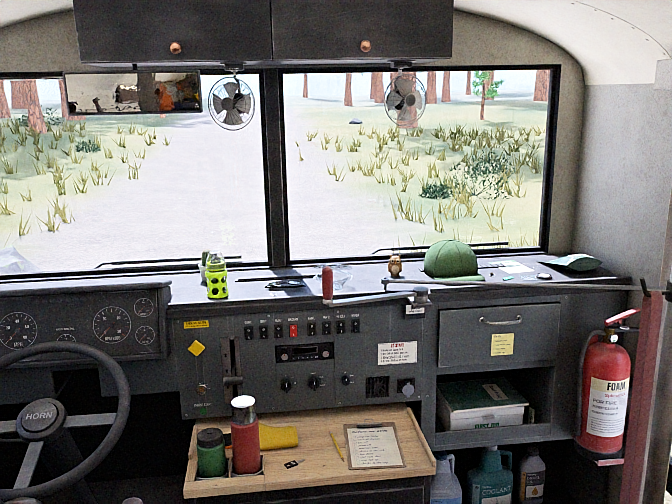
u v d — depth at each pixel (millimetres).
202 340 1921
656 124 1886
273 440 1871
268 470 1773
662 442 987
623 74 2029
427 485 1806
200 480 1739
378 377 2027
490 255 2407
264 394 1994
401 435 1939
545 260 2313
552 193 2374
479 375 2384
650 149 1921
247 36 1818
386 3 1844
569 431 2180
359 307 1961
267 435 1882
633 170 2014
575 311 2064
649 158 1929
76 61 2043
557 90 2287
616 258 2137
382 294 1867
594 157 2245
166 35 1789
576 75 2271
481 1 1942
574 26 1950
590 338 1975
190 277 2185
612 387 1957
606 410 1980
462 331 2015
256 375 1974
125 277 2234
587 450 2040
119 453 2273
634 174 2010
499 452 2365
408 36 1876
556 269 2197
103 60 1784
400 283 2073
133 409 2237
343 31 1849
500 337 2037
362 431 1959
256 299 1899
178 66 2087
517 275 2136
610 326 1983
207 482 1724
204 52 1813
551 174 2367
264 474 1756
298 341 1963
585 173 2312
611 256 2167
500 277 2117
